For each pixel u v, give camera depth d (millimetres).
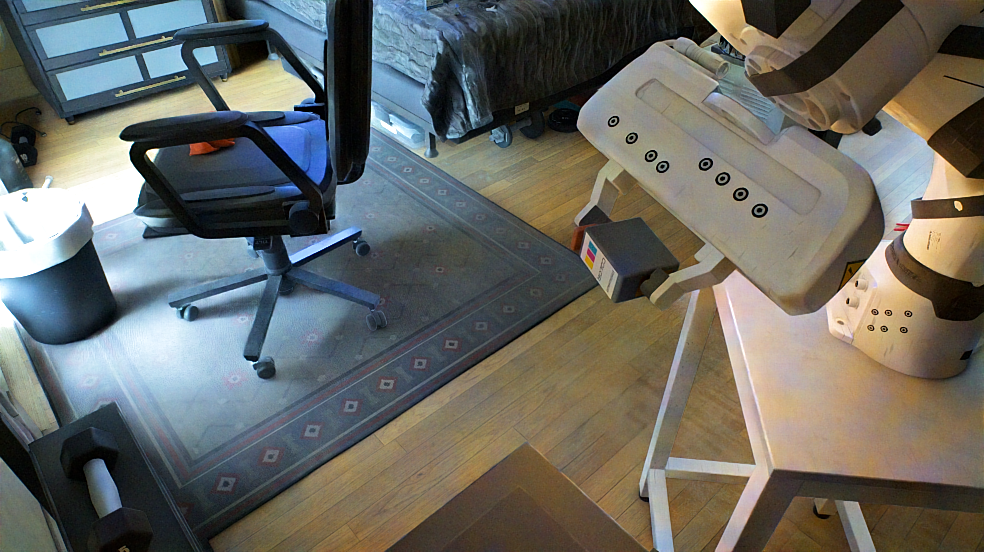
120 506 863
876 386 761
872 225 312
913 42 323
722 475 1373
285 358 1799
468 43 2153
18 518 1083
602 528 516
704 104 378
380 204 2401
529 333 1886
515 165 2639
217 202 1461
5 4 2565
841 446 696
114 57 2854
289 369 1768
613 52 2668
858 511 1305
